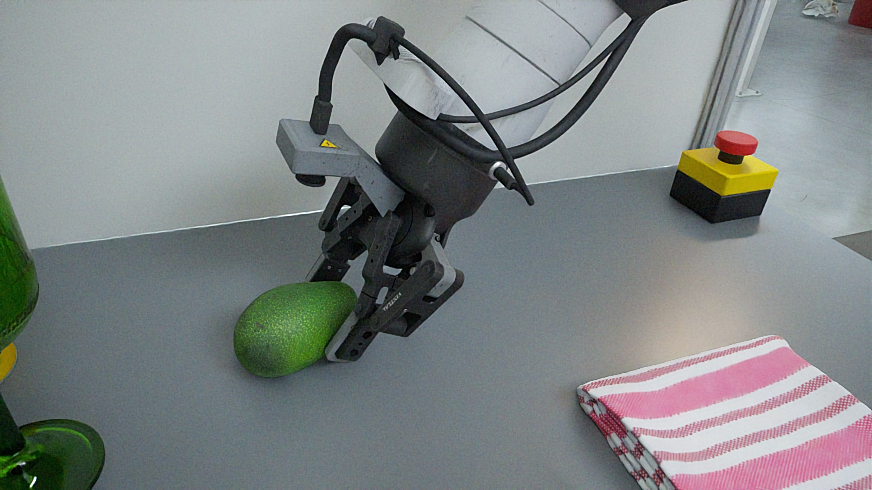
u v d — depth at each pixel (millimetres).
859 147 2814
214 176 522
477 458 342
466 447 348
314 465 332
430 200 332
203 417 356
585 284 497
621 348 430
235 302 451
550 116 620
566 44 308
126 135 478
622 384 374
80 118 459
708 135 692
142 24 441
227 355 402
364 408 369
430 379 393
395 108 551
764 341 413
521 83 311
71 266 478
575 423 368
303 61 498
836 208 2239
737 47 638
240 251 510
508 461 341
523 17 301
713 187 590
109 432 343
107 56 444
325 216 416
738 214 606
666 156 712
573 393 390
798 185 2400
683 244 563
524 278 500
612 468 341
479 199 348
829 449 345
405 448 345
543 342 431
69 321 422
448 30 530
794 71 3991
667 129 689
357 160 313
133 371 385
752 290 503
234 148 515
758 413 368
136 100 467
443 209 336
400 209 358
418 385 388
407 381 390
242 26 467
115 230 515
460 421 364
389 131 342
